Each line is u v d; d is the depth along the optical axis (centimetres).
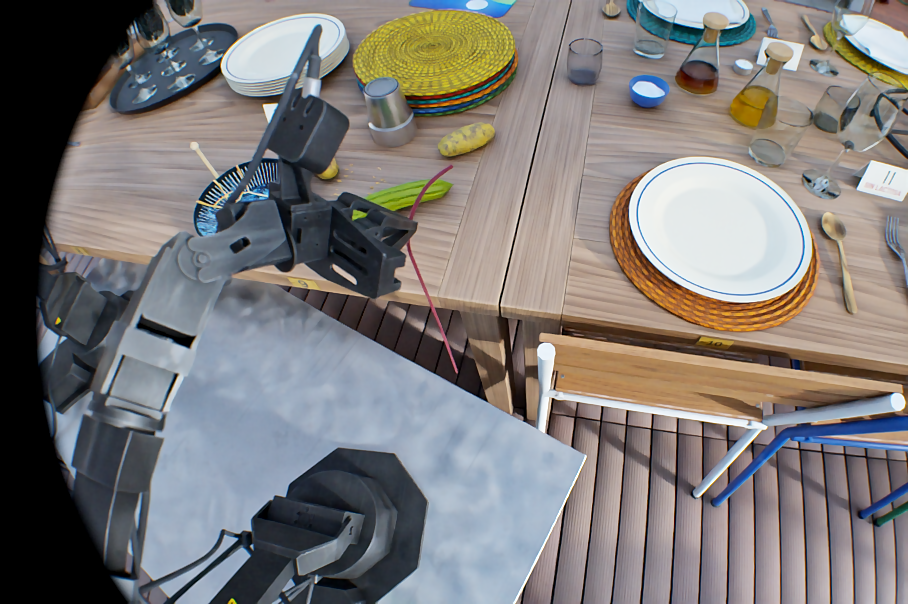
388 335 138.9
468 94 75.3
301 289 147.4
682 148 72.7
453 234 63.7
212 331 70.2
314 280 60.4
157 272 22.7
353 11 98.1
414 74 75.1
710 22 69.4
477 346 83.4
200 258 24.2
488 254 61.9
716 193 65.7
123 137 78.0
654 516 112.9
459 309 60.8
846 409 56.7
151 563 52.1
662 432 123.8
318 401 64.4
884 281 59.8
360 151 72.6
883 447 79.3
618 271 60.4
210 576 52.0
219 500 57.0
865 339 55.2
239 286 74.5
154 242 63.7
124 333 21.0
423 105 74.8
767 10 99.6
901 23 260.1
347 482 51.2
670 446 121.8
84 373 63.6
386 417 63.3
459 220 65.0
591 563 107.5
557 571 106.7
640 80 78.1
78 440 20.2
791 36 93.4
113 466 19.7
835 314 57.1
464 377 132.0
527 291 58.9
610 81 82.0
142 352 21.8
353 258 32.7
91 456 19.6
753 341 55.2
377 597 51.1
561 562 107.7
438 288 59.1
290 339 69.5
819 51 90.7
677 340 58.2
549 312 57.4
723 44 89.0
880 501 103.3
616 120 76.2
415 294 59.0
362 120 76.7
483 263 61.1
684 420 125.4
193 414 63.1
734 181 65.7
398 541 54.5
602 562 107.6
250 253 27.1
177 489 57.5
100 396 20.2
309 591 45.2
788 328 56.1
